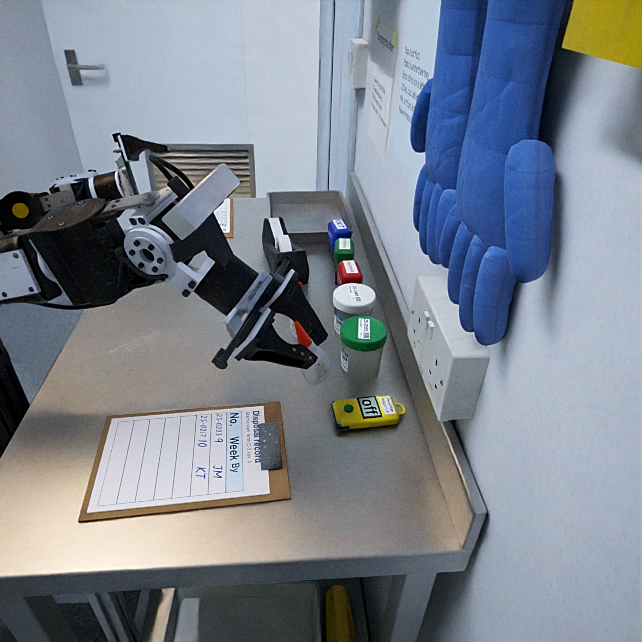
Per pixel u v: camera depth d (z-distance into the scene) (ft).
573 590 1.062
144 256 1.582
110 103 6.839
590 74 0.964
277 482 1.769
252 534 1.615
